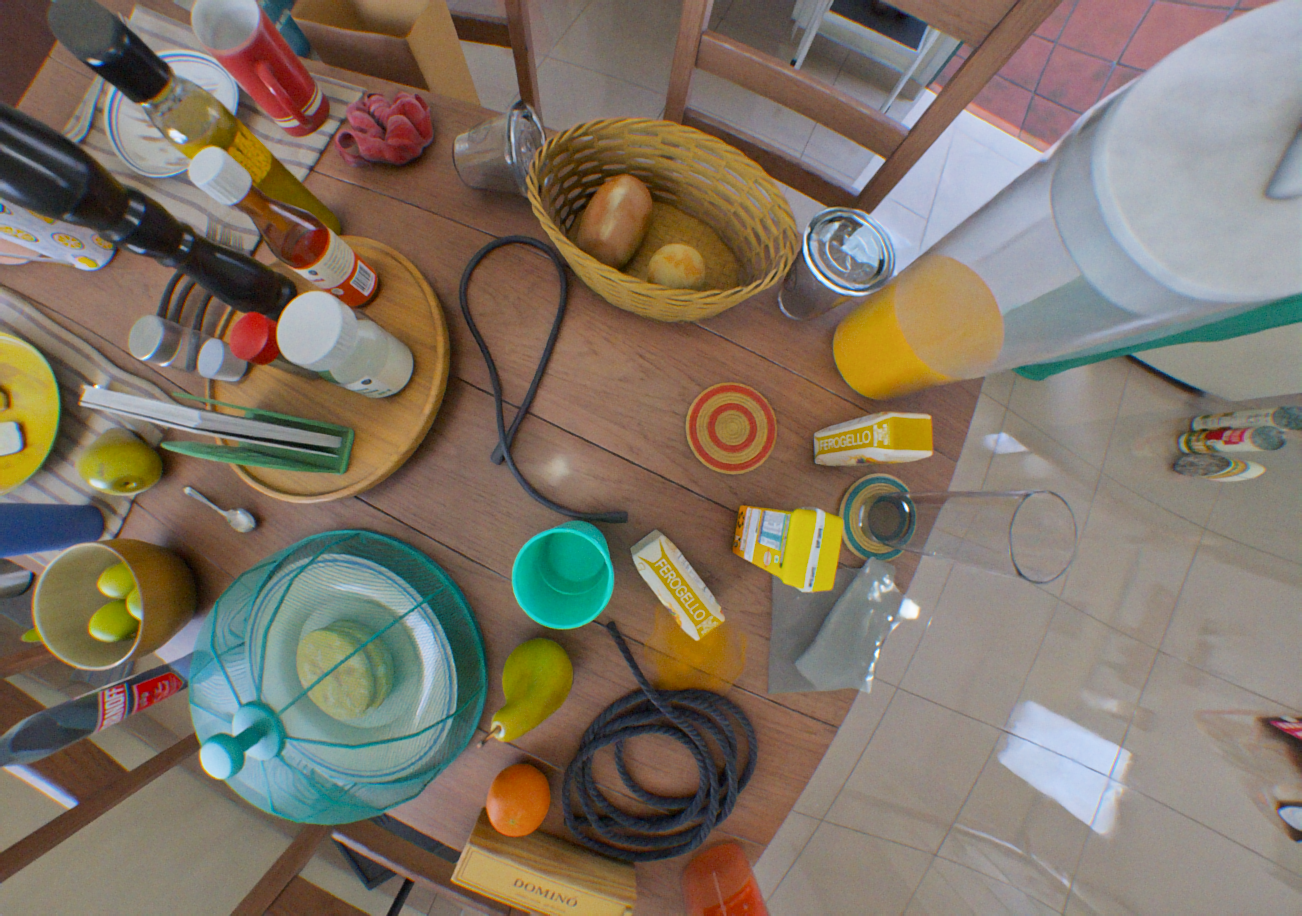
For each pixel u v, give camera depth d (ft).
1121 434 3.546
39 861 2.422
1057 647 3.407
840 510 1.060
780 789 1.021
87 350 1.103
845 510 1.053
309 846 1.230
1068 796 3.302
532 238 1.100
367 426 0.988
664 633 1.053
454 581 1.063
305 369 0.999
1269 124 0.363
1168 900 3.244
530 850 0.934
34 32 2.311
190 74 1.134
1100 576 3.449
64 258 1.060
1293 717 3.352
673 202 1.095
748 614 1.055
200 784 3.118
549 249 1.096
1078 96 3.810
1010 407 3.569
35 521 0.908
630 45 3.840
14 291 1.134
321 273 0.812
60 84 1.179
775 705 1.038
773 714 1.037
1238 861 3.270
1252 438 3.142
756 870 3.293
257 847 2.910
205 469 1.085
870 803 3.329
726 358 1.098
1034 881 3.249
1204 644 3.395
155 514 1.077
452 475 1.081
